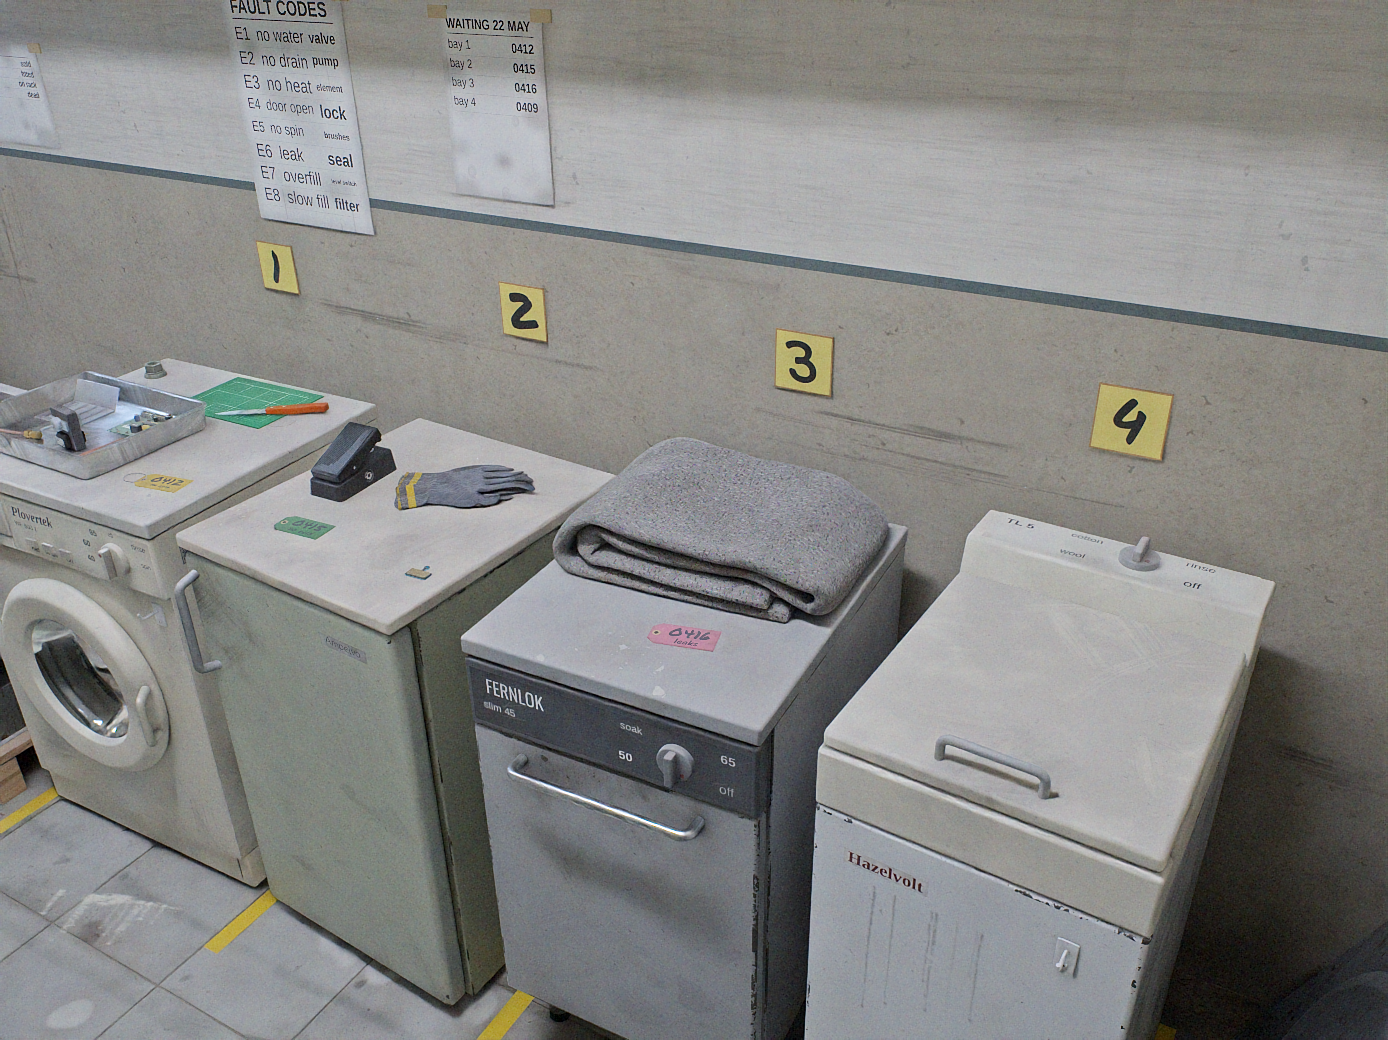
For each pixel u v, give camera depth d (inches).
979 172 63.46
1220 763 59.98
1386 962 63.78
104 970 85.22
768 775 59.18
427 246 85.44
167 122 93.51
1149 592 61.67
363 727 70.78
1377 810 67.70
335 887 82.03
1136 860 47.49
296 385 99.45
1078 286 63.43
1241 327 60.22
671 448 72.94
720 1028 67.50
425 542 72.33
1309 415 60.40
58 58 96.73
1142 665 58.13
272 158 89.19
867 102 64.87
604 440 84.94
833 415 74.50
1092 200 61.18
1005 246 64.47
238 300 98.48
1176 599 61.00
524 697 62.69
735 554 63.10
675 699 57.85
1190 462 64.48
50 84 98.64
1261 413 61.53
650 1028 70.76
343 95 83.07
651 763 60.27
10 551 85.31
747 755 56.83
